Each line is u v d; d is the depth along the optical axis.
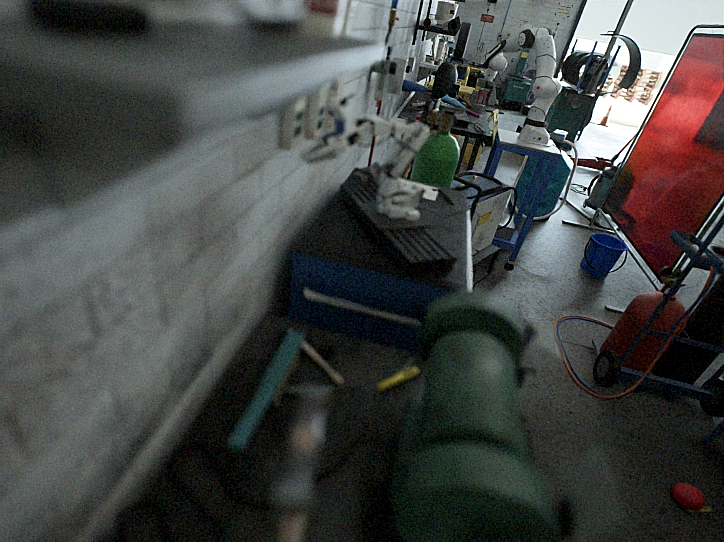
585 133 8.501
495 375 0.581
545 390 2.095
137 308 0.529
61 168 0.343
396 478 0.623
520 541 0.444
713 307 1.961
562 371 2.236
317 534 0.598
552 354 2.344
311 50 0.422
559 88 2.579
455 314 0.697
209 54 0.297
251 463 0.671
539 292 2.894
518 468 0.442
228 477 0.646
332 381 0.842
